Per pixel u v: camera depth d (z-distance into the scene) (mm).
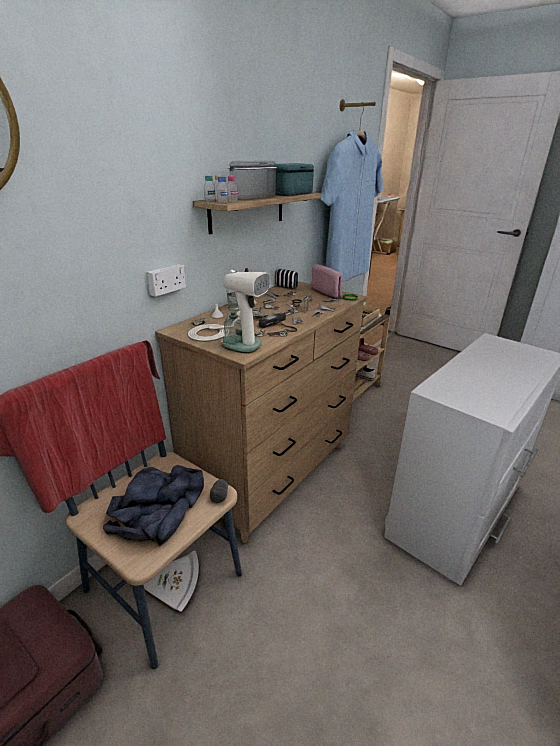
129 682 1342
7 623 1300
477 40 2876
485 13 2785
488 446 1371
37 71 1043
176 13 1289
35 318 1213
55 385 1234
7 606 1348
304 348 1650
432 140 3136
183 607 1540
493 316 3318
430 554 1707
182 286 1584
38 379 1223
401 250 3636
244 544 1815
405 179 7338
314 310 1792
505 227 3043
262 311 1772
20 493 1332
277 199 1662
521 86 2700
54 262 1210
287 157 1912
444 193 3218
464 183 3107
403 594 1621
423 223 3396
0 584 1368
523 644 1462
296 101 1851
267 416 1571
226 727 1241
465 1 2568
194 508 1402
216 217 1667
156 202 1426
